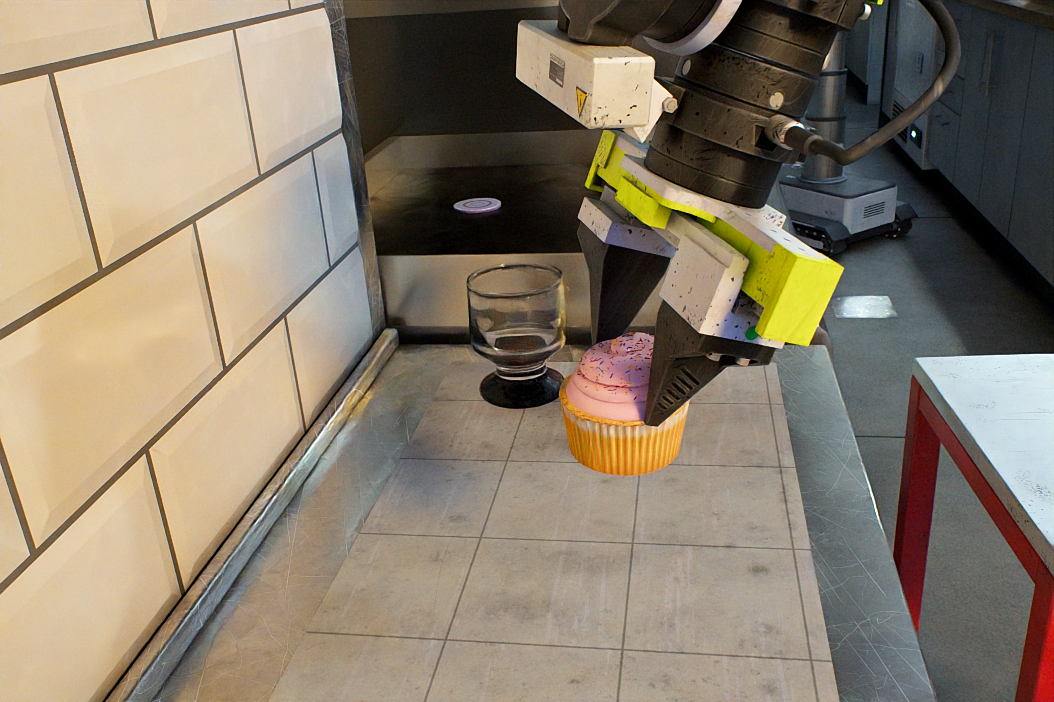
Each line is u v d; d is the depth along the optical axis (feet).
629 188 1.363
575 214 3.950
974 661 5.714
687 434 2.422
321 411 2.607
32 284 1.451
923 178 15.658
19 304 1.428
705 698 1.598
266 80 2.246
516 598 1.871
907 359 9.562
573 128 4.767
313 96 2.523
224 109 2.042
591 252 1.554
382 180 4.618
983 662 5.702
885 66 18.611
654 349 1.353
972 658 5.738
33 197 1.452
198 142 1.935
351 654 1.755
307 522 2.178
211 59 1.986
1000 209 11.552
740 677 1.637
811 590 1.834
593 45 1.179
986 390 2.595
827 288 1.144
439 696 1.643
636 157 1.424
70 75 1.547
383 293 3.104
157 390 1.791
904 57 16.511
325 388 2.613
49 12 1.487
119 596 1.673
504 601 1.865
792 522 2.043
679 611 1.804
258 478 2.210
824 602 1.809
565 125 4.767
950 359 2.785
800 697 1.586
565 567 1.952
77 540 1.562
